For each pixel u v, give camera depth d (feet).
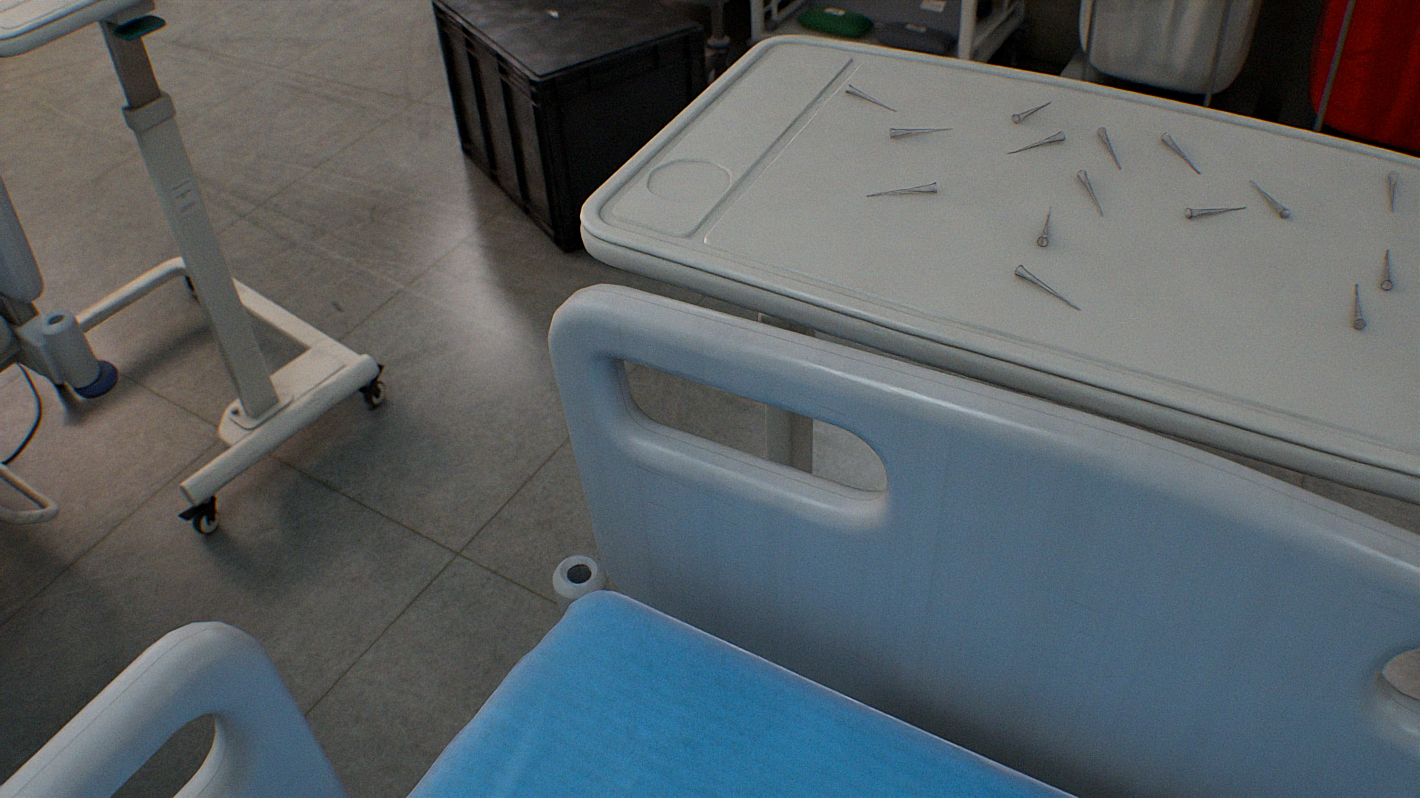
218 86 10.776
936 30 9.005
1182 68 7.850
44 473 6.630
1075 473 2.183
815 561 2.824
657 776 2.689
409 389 7.033
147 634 5.642
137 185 9.353
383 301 7.768
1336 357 2.340
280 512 6.279
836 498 2.718
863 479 6.218
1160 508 2.114
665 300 2.683
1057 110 3.237
